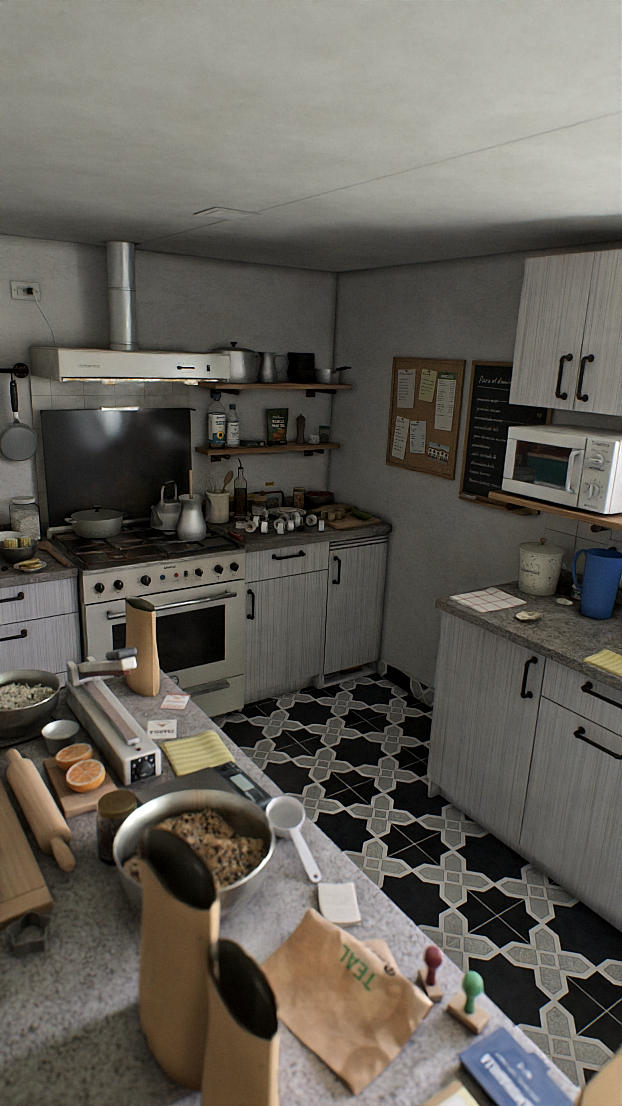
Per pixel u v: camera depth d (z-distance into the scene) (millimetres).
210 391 3655
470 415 3194
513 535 3087
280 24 936
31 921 1108
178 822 1228
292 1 873
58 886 1190
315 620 3666
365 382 3812
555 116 1250
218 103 1250
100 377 2978
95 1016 963
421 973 1031
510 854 2615
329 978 1011
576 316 2331
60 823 1268
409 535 3666
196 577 3146
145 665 1815
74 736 1569
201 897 879
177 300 3436
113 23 952
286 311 3785
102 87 1194
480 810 2657
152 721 1718
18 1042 924
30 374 3147
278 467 4008
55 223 2614
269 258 3398
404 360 3507
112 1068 895
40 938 1085
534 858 2551
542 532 2955
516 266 2898
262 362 3648
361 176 1733
